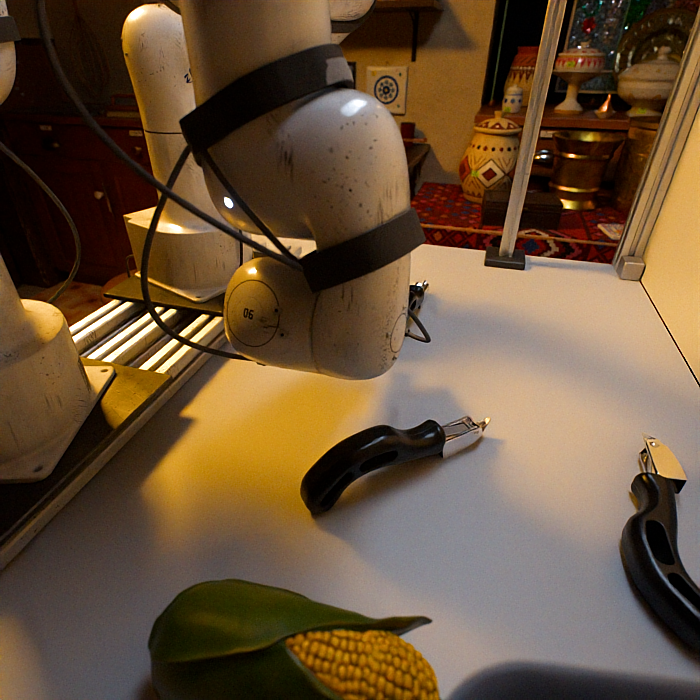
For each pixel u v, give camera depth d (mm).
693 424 410
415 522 323
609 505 336
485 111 1670
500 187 1391
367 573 291
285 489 347
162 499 339
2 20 301
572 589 283
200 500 338
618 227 1243
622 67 1800
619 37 1590
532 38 1894
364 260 236
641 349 513
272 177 235
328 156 222
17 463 313
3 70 307
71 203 2156
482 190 1408
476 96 1811
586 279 671
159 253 527
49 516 320
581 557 301
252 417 415
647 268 647
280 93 223
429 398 439
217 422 409
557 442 390
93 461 353
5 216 2243
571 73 1526
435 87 1838
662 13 1716
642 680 122
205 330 485
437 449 353
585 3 1771
